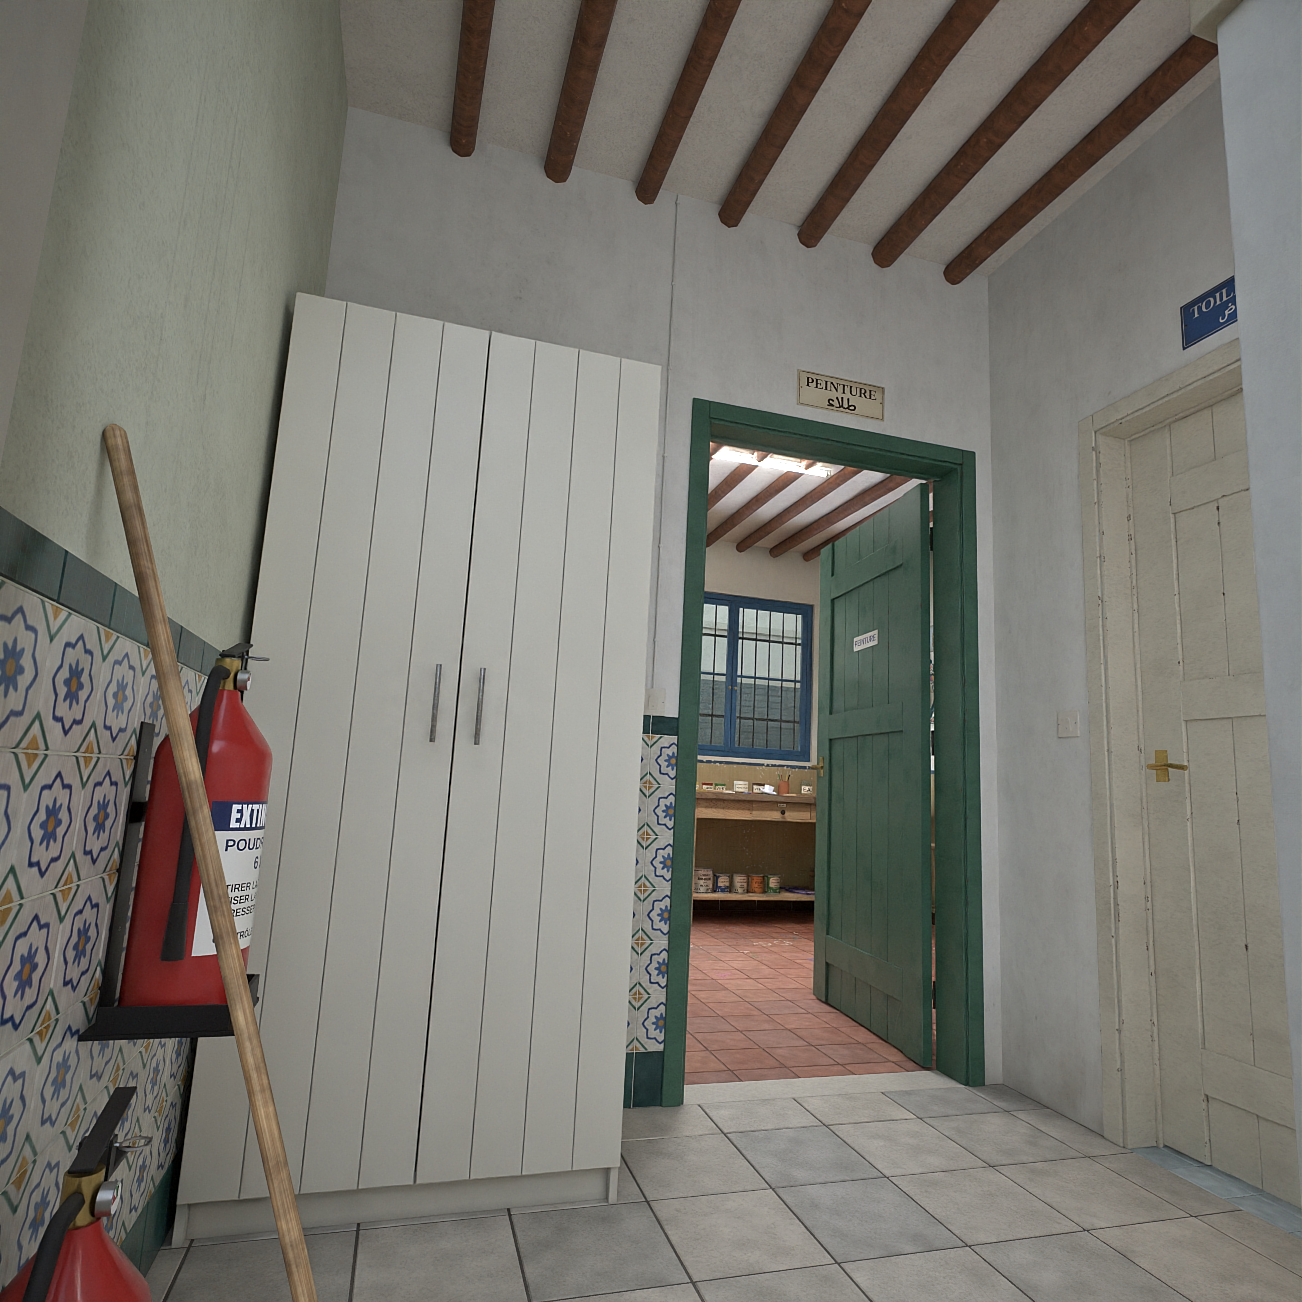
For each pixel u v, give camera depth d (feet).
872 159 8.066
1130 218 8.056
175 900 3.406
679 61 7.349
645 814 7.887
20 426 2.381
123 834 3.571
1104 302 8.276
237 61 4.179
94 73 2.627
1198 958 7.080
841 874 11.415
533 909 5.805
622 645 6.275
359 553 5.798
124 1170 4.063
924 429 9.520
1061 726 8.260
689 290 8.858
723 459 16.145
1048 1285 5.032
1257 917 6.634
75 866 3.077
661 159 8.215
